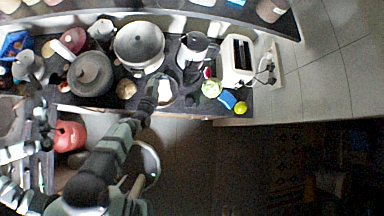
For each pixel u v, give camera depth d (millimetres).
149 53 639
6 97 552
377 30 193
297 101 509
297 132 1760
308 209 1590
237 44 709
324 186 1432
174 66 829
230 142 1640
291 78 547
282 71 601
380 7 174
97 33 647
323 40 371
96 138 1488
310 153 1593
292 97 539
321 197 1446
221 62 754
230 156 1613
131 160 1269
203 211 1472
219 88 688
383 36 181
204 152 1591
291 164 1673
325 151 1603
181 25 796
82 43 697
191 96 810
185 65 753
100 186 212
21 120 590
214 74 847
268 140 1695
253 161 1630
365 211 924
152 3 402
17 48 714
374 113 213
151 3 402
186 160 1557
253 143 1667
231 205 1514
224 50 717
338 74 324
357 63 259
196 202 1485
